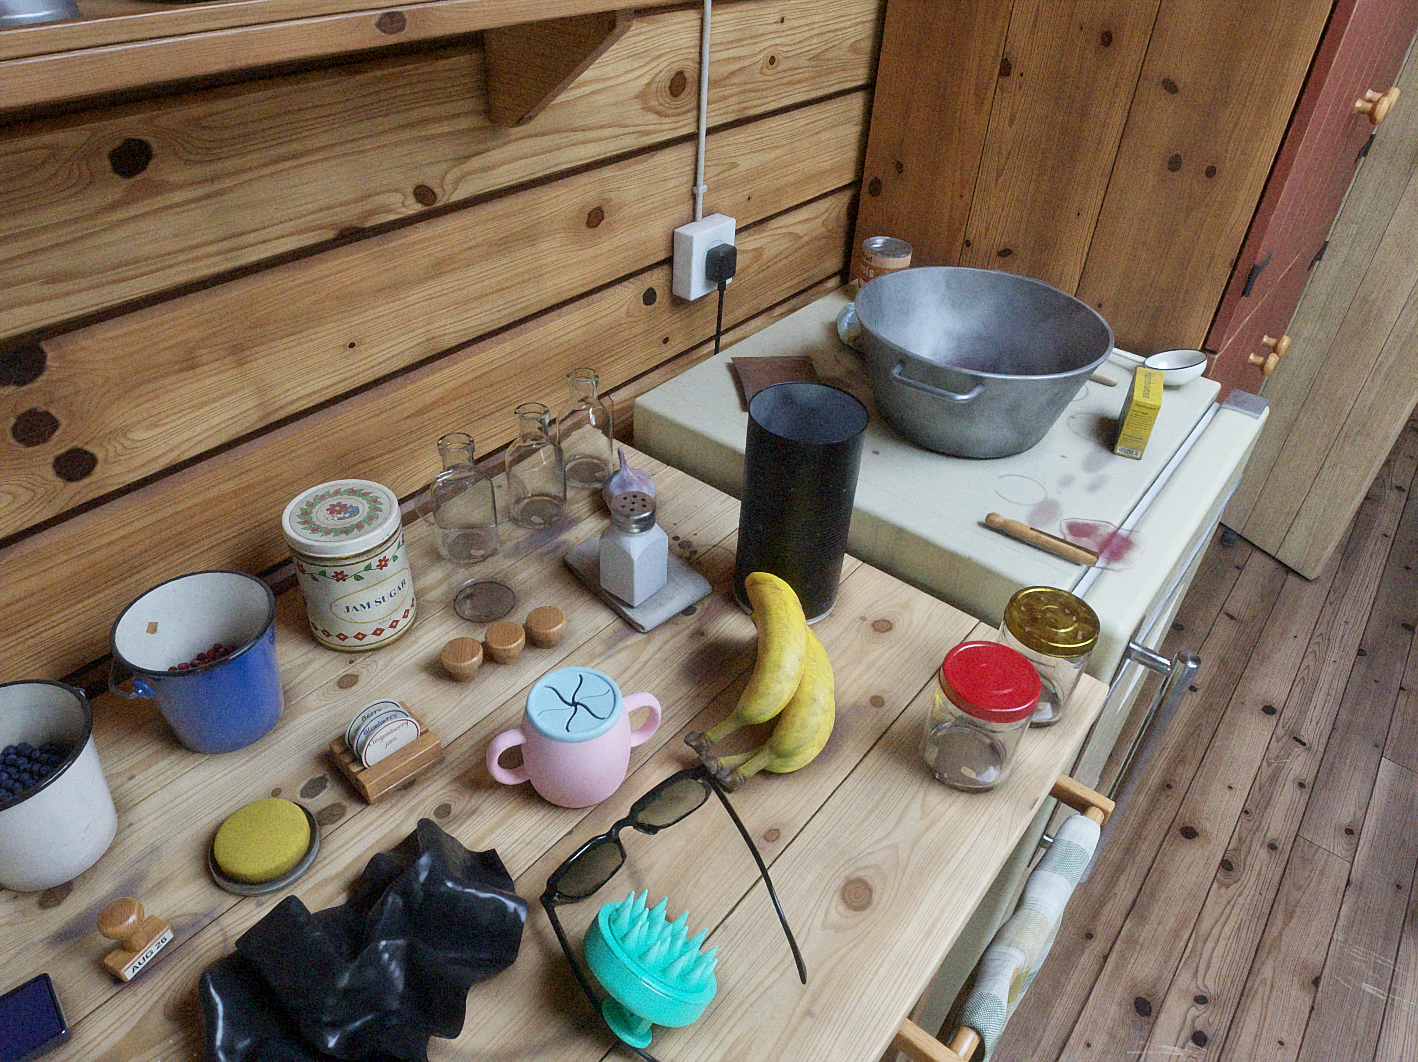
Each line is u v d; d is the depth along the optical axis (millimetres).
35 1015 555
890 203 1395
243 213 717
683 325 1233
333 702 774
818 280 1464
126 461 725
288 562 902
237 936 612
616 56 948
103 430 701
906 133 1329
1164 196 1156
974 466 1010
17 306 621
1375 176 1878
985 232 1323
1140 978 1444
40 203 607
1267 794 1736
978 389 913
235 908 627
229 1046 535
